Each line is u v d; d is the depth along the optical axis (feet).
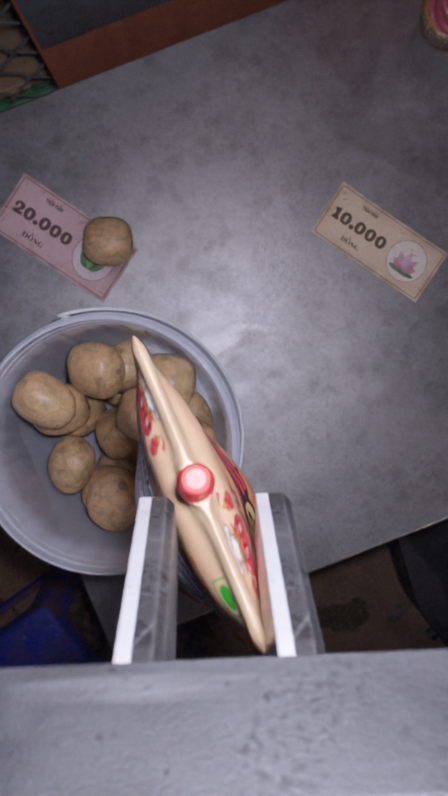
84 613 4.721
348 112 2.026
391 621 4.799
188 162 2.021
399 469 2.112
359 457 2.105
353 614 4.786
